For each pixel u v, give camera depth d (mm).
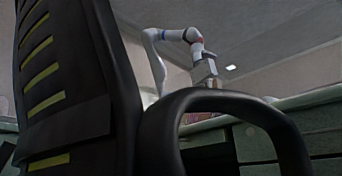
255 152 614
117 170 175
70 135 216
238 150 653
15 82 366
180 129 820
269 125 350
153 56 1215
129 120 187
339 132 487
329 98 503
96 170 196
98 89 221
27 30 319
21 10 364
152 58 1221
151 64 1243
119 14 3511
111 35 216
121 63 208
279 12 3204
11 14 2416
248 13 3203
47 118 260
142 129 180
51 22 272
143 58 3911
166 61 4433
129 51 3693
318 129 519
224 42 3859
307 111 547
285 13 3228
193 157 1152
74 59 242
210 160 1222
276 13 3222
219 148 866
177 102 179
